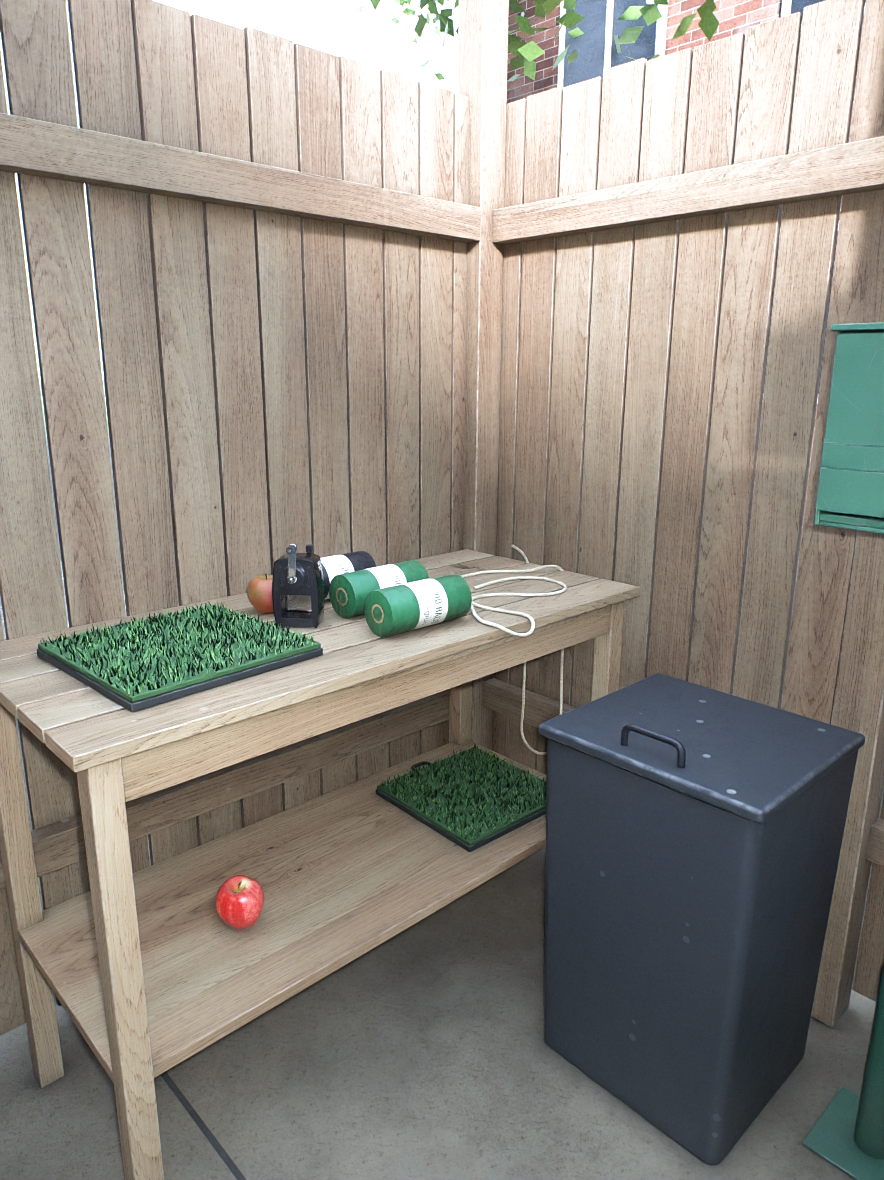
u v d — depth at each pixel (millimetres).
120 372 1409
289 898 1428
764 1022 1294
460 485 2026
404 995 1642
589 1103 1400
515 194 1868
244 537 1637
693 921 1217
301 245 1610
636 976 1321
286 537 1705
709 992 1220
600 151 1692
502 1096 1413
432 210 1750
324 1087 1430
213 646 1197
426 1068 1470
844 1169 1280
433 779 1807
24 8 1213
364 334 1743
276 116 1515
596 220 1677
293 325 1622
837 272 1402
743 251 1513
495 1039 1534
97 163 1281
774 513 1555
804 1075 1458
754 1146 1324
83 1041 1526
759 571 1597
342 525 1799
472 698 2144
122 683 1054
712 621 1690
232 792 1681
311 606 1339
